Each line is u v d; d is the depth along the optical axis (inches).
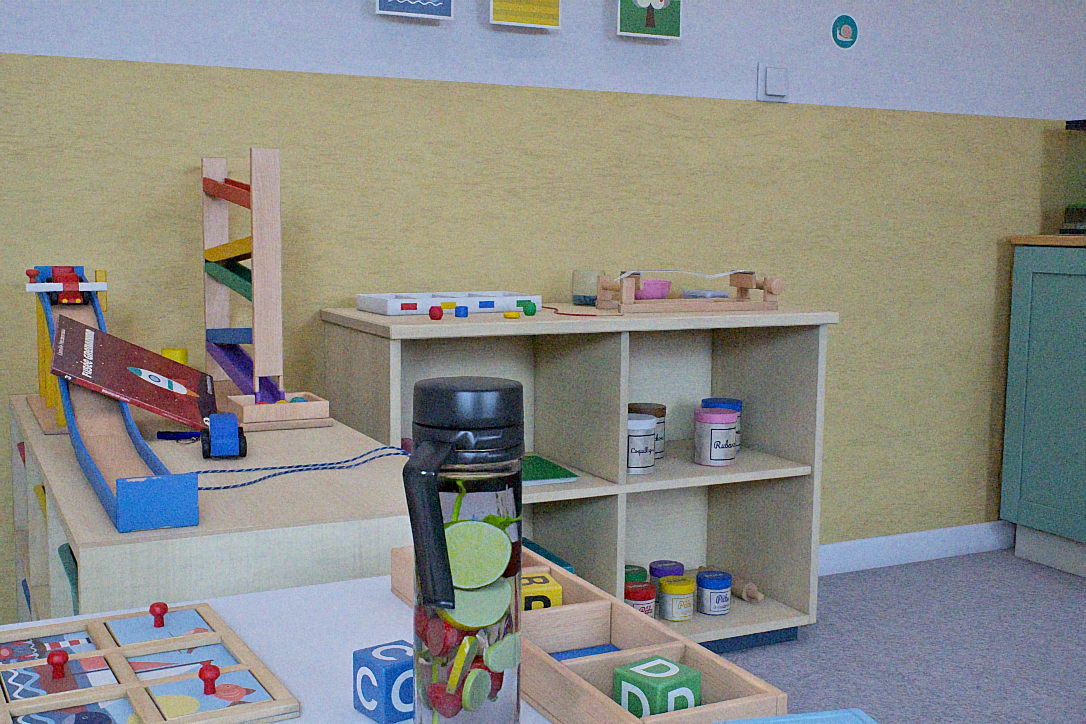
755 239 104.74
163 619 37.55
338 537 46.85
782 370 94.70
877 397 112.63
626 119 97.97
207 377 69.20
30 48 78.34
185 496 45.68
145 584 43.82
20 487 79.07
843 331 110.04
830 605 102.79
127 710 31.78
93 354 63.80
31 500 66.91
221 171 80.93
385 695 31.23
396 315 82.28
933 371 115.32
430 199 91.37
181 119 82.88
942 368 115.79
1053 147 119.10
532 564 41.57
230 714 31.01
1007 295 118.50
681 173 100.78
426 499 27.13
